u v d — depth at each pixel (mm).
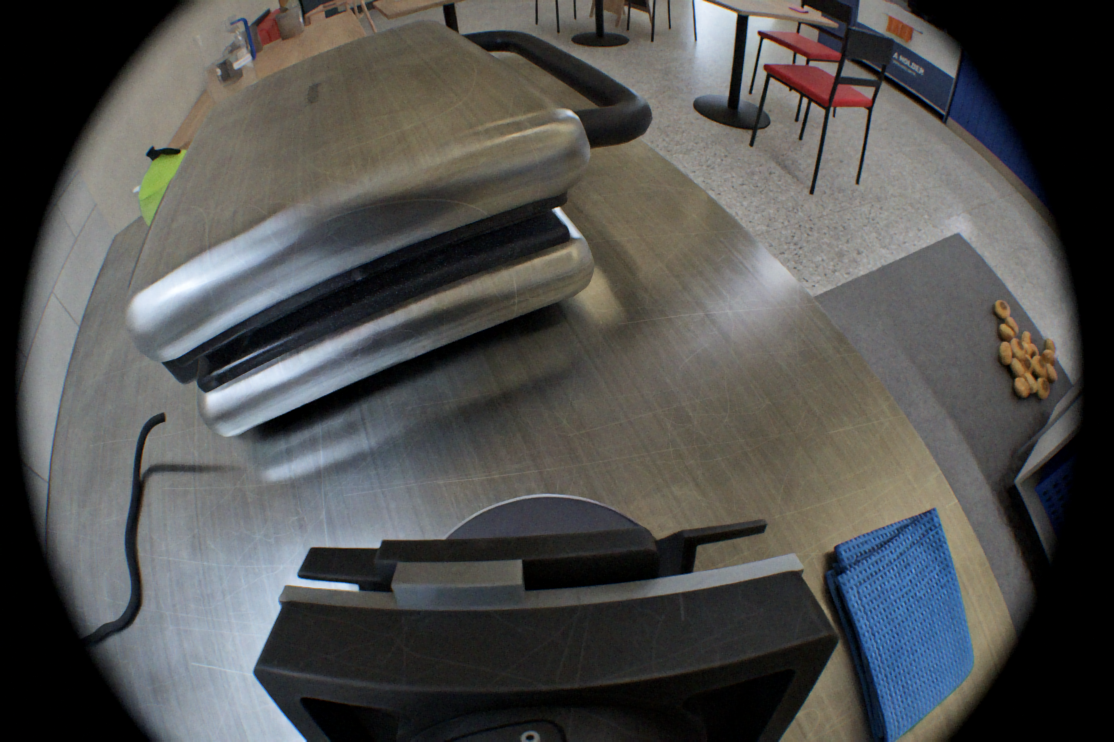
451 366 259
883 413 225
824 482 209
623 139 227
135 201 505
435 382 254
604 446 229
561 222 234
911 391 1242
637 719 61
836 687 153
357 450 235
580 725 58
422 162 168
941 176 2001
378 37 295
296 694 62
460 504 217
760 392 238
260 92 263
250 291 165
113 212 434
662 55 2777
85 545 199
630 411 238
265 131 208
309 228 161
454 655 67
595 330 266
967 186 1977
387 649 68
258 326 209
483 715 61
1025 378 1159
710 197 329
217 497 222
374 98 206
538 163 182
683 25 3350
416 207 174
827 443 219
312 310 214
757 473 215
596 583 86
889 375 1280
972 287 1485
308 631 69
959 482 1055
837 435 221
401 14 1565
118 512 215
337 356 217
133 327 146
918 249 1607
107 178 410
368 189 164
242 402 208
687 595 77
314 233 163
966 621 144
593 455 226
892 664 145
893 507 196
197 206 172
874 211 1743
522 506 207
